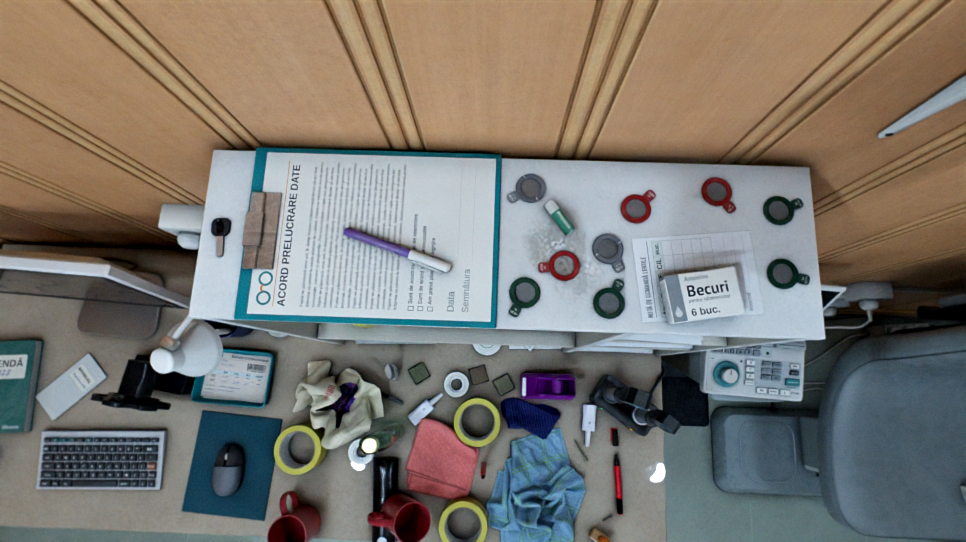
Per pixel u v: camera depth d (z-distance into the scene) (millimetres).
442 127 625
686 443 1911
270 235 654
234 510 1176
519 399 1217
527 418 1197
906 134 601
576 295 641
